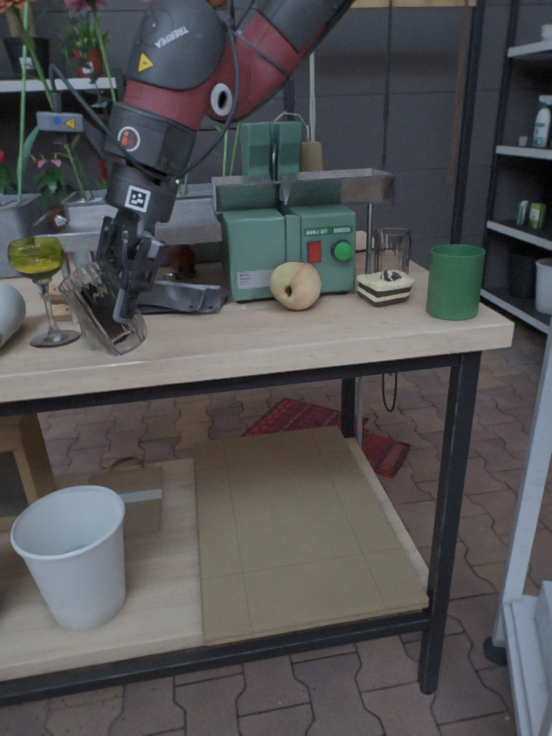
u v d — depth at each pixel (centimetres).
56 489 149.1
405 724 116.8
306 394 254.8
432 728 115.8
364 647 133.9
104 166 261.4
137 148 54.6
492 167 317.2
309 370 83.3
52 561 96.2
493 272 350.0
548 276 290.6
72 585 101.0
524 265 313.8
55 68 52.5
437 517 102.8
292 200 96.8
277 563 119.5
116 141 53.5
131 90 56.4
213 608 109.2
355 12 275.9
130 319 62.4
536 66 301.8
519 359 280.6
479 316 85.1
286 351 77.4
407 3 247.0
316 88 287.5
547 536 165.6
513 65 299.5
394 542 123.9
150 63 54.5
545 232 293.9
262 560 120.4
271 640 109.3
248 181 101.0
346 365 84.0
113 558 105.1
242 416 238.6
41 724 119.8
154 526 133.2
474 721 116.8
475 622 139.1
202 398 255.2
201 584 117.0
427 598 109.4
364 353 79.7
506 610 117.6
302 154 106.0
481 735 114.1
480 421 227.2
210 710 121.1
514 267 319.1
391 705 120.6
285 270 87.3
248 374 77.9
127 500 142.5
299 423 229.0
